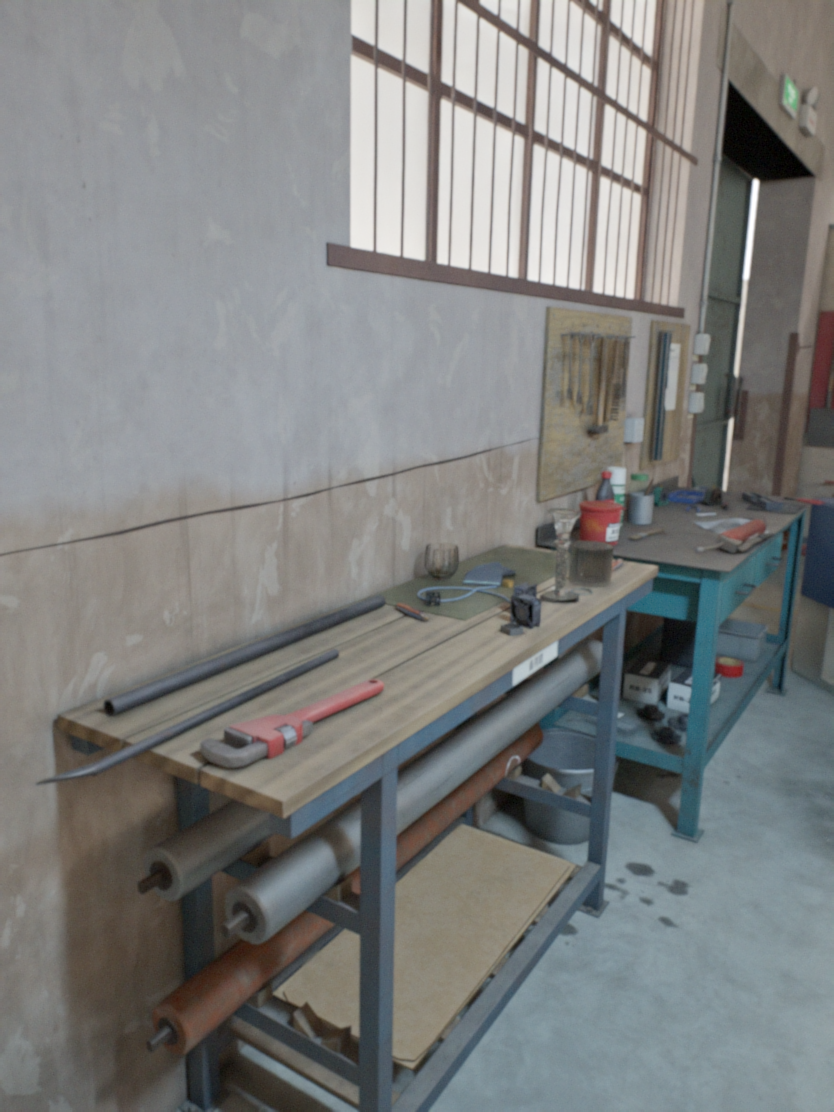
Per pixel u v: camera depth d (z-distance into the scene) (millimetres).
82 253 1229
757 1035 1859
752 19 3929
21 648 1233
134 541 1377
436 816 1992
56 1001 1373
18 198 1139
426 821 1961
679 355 3650
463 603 1884
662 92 3466
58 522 1256
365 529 1911
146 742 1168
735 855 2527
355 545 1888
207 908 1566
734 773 3025
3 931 1273
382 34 2003
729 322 6075
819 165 5727
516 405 2456
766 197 5886
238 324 1503
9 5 1095
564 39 2778
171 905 1561
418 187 2208
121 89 1246
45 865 1319
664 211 3542
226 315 1476
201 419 1461
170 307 1373
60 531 1261
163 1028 1379
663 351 3379
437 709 1350
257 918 1220
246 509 1583
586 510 2649
